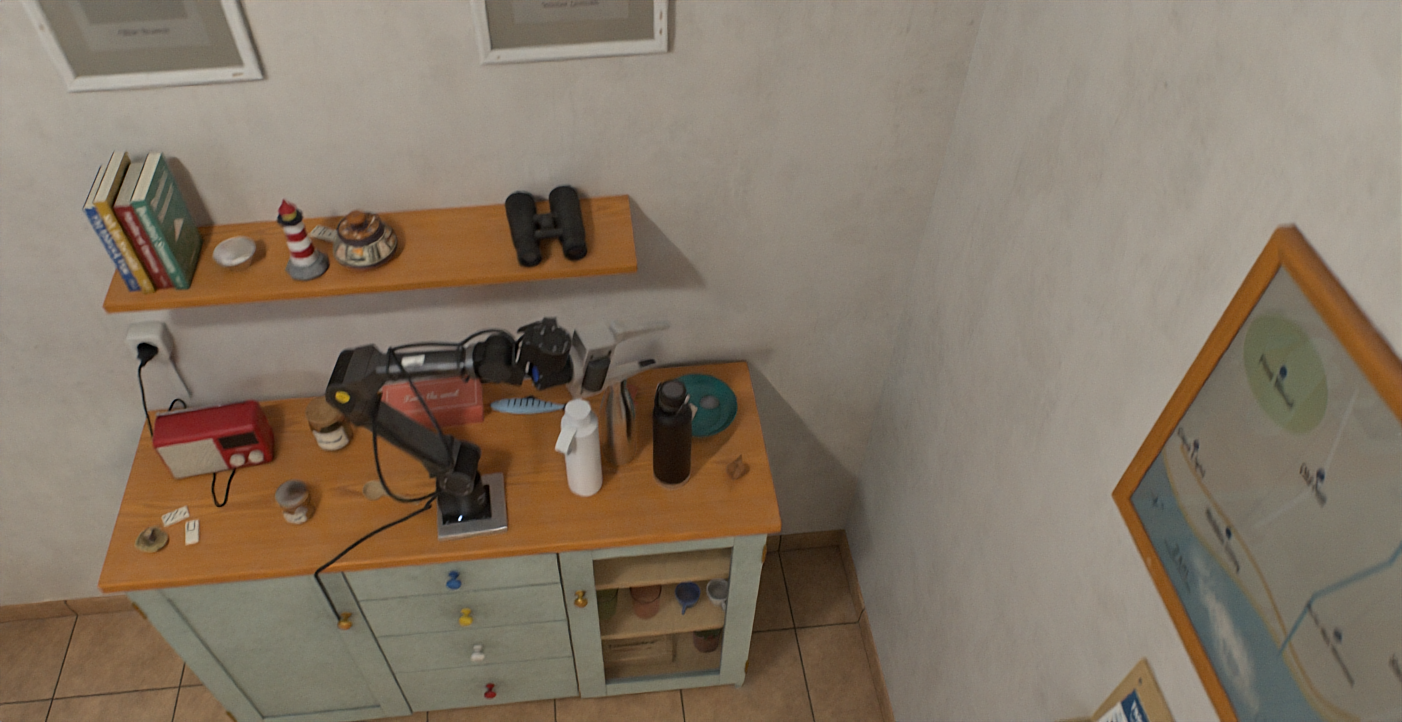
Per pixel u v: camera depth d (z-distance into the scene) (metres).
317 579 1.863
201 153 1.647
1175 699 1.202
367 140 1.659
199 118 1.596
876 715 2.520
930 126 1.749
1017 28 1.473
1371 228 0.845
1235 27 0.995
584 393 1.646
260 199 1.730
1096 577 1.371
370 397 1.615
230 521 1.915
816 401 2.326
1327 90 0.882
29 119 1.568
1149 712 1.249
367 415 1.673
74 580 2.610
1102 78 1.250
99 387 2.055
